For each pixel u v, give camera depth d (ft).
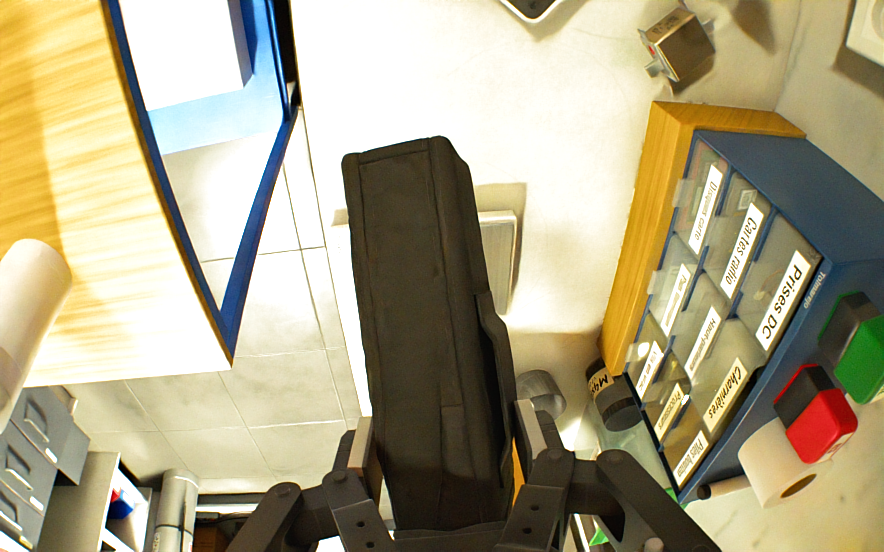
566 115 1.404
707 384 1.408
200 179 4.264
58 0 0.901
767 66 1.333
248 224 2.561
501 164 1.489
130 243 1.458
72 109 1.117
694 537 0.363
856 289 0.897
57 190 1.267
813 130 1.299
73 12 0.938
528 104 1.367
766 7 1.190
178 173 4.173
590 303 1.945
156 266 1.538
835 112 1.182
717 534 2.032
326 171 1.417
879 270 0.869
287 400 6.525
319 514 0.487
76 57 1.023
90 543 5.643
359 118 1.325
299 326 5.675
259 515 0.451
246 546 0.407
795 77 1.321
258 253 4.929
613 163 1.535
